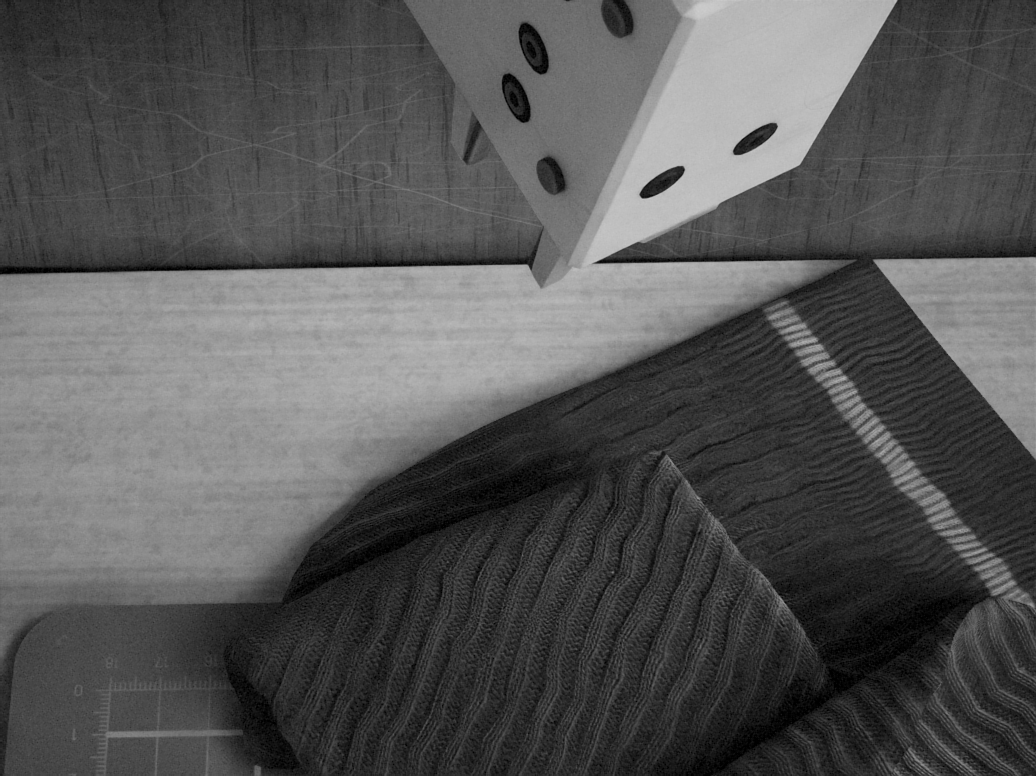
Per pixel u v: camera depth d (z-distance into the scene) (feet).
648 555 1.714
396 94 1.815
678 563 1.711
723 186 1.420
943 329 1.913
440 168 1.877
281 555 1.799
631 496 1.733
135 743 1.704
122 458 1.846
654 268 1.945
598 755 1.659
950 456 1.830
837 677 1.701
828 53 1.318
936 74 1.810
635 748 1.662
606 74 1.273
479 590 1.696
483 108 1.421
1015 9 1.760
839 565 1.768
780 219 1.930
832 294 1.913
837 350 1.883
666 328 1.913
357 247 1.945
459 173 1.882
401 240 1.940
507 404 1.873
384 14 1.753
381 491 1.813
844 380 1.868
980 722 1.696
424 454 1.848
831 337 1.890
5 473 1.838
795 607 1.746
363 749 1.650
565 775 1.655
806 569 1.766
